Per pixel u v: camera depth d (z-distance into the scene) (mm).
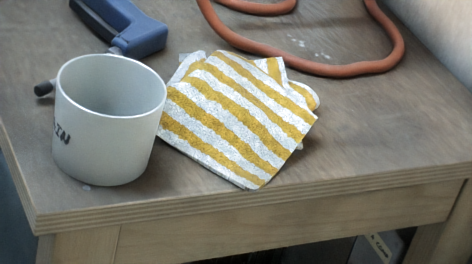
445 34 1136
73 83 846
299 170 908
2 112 879
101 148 798
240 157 890
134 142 804
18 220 1568
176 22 1079
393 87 1070
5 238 1573
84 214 802
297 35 1117
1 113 877
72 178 827
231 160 886
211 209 865
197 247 904
